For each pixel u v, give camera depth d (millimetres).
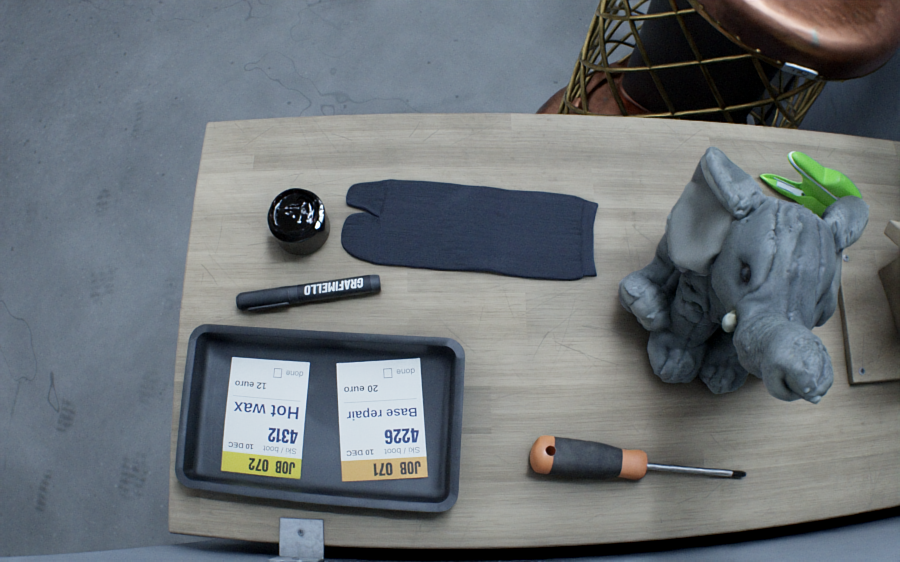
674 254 530
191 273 643
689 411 602
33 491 1429
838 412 598
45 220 1642
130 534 1407
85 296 1578
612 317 628
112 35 1824
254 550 645
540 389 609
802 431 594
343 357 614
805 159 606
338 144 682
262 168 675
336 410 600
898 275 593
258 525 573
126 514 1421
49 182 1676
